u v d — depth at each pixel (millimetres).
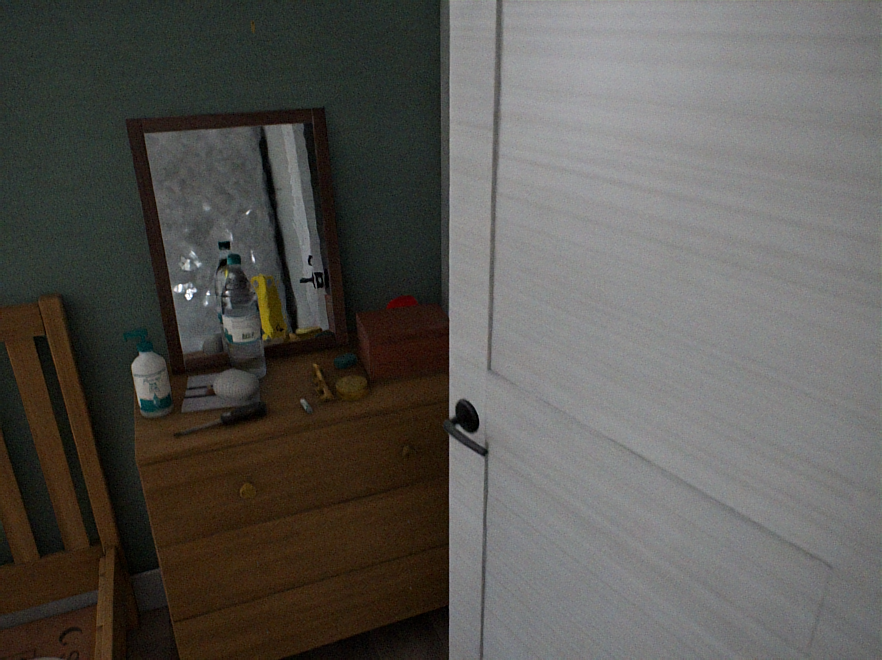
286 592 1751
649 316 941
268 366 1830
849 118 684
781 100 731
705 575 967
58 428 1789
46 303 1647
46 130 1579
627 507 1055
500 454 1303
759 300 807
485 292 1199
